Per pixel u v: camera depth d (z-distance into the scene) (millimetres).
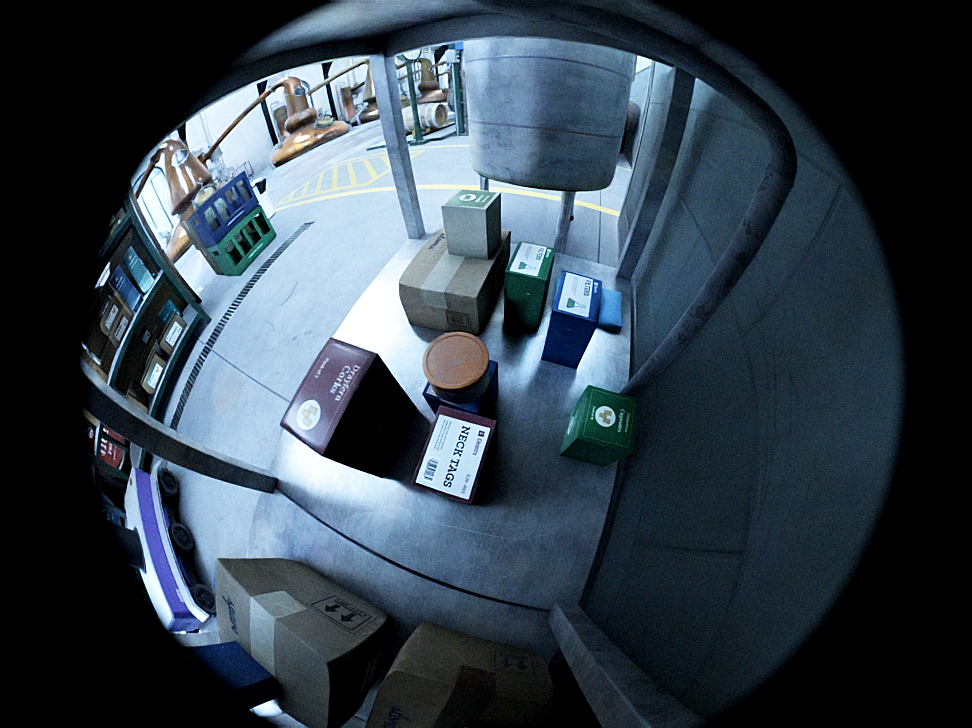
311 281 920
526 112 412
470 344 331
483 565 341
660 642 130
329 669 106
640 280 639
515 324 535
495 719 104
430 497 392
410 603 304
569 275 416
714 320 265
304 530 349
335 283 896
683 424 300
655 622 161
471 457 286
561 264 634
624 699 58
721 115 137
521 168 572
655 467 343
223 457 266
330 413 268
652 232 562
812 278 87
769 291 152
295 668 91
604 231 1023
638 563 268
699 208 297
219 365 743
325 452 249
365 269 921
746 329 194
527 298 460
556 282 592
